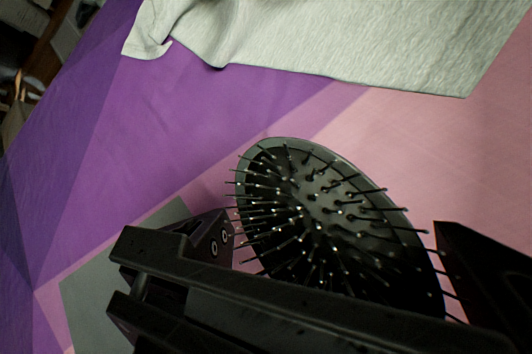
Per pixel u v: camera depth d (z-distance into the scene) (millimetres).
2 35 2450
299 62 210
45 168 494
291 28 220
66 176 435
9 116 1696
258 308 53
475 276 54
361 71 180
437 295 67
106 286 317
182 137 282
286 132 210
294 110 209
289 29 221
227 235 105
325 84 197
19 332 440
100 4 997
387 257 68
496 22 142
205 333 52
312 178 84
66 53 2139
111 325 299
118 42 406
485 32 145
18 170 585
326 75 195
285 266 93
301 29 214
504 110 137
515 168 131
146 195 301
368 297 73
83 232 371
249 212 95
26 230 498
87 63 462
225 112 251
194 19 298
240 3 208
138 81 353
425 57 159
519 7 138
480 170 139
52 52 2368
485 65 142
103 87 410
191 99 283
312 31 208
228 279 59
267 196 95
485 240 58
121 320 65
